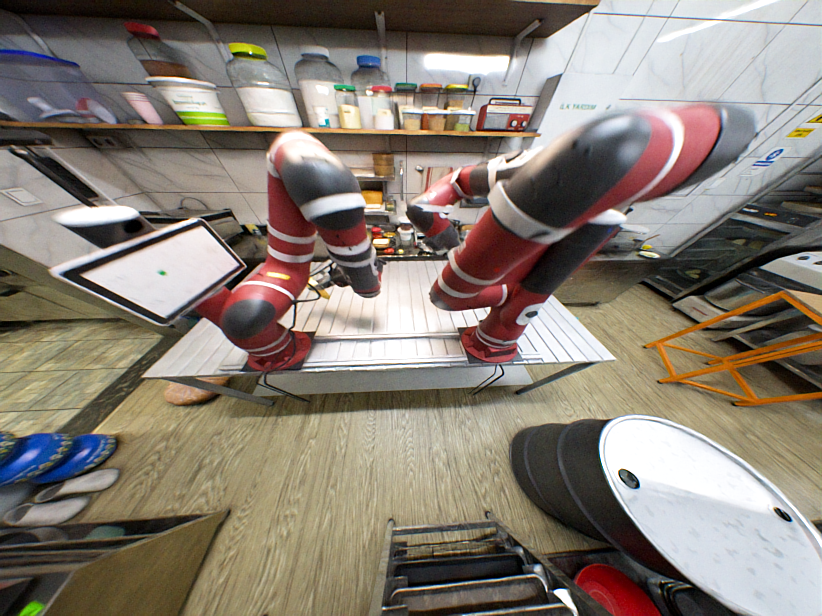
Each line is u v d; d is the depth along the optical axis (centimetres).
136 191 137.5
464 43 95.5
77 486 95.5
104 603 54.1
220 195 146.8
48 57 81.2
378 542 88.1
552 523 93.2
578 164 16.6
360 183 144.7
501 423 125.7
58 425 121.1
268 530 90.3
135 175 133.7
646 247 162.2
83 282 27.3
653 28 94.5
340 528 91.1
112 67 96.2
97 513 93.5
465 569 61.2
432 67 101.1
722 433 123.2
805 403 138.3
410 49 96.1
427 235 57.9
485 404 134.5
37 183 103.5
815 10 92.6
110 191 125.0
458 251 34.4
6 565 58.6
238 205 153.5
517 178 21.1
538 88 109.1
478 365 75.1
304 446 114.8
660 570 54.5
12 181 96.8
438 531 82.6
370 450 113.8
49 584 47.7
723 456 63.0
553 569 52.6
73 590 49.2
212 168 132.6
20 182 98.8
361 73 101.7
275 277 53.1
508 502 98.4
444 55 98.1
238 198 149.2
